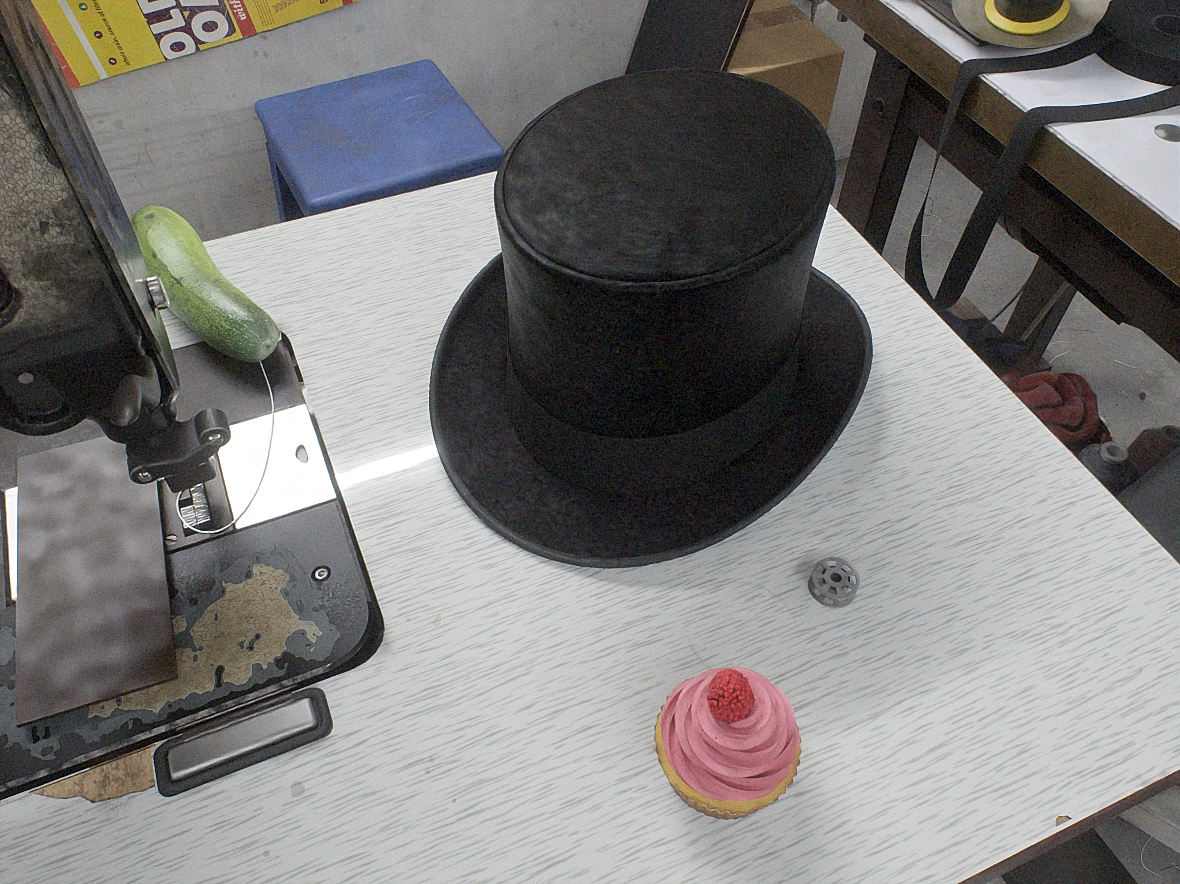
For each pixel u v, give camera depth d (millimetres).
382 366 615
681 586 513
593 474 534
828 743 459
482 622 498
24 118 322
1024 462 570
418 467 563
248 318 584
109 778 444
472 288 612
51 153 334
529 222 458
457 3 1481
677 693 435
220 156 1505
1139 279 822
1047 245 906
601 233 453
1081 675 483
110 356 403
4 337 375
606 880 419
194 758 447
